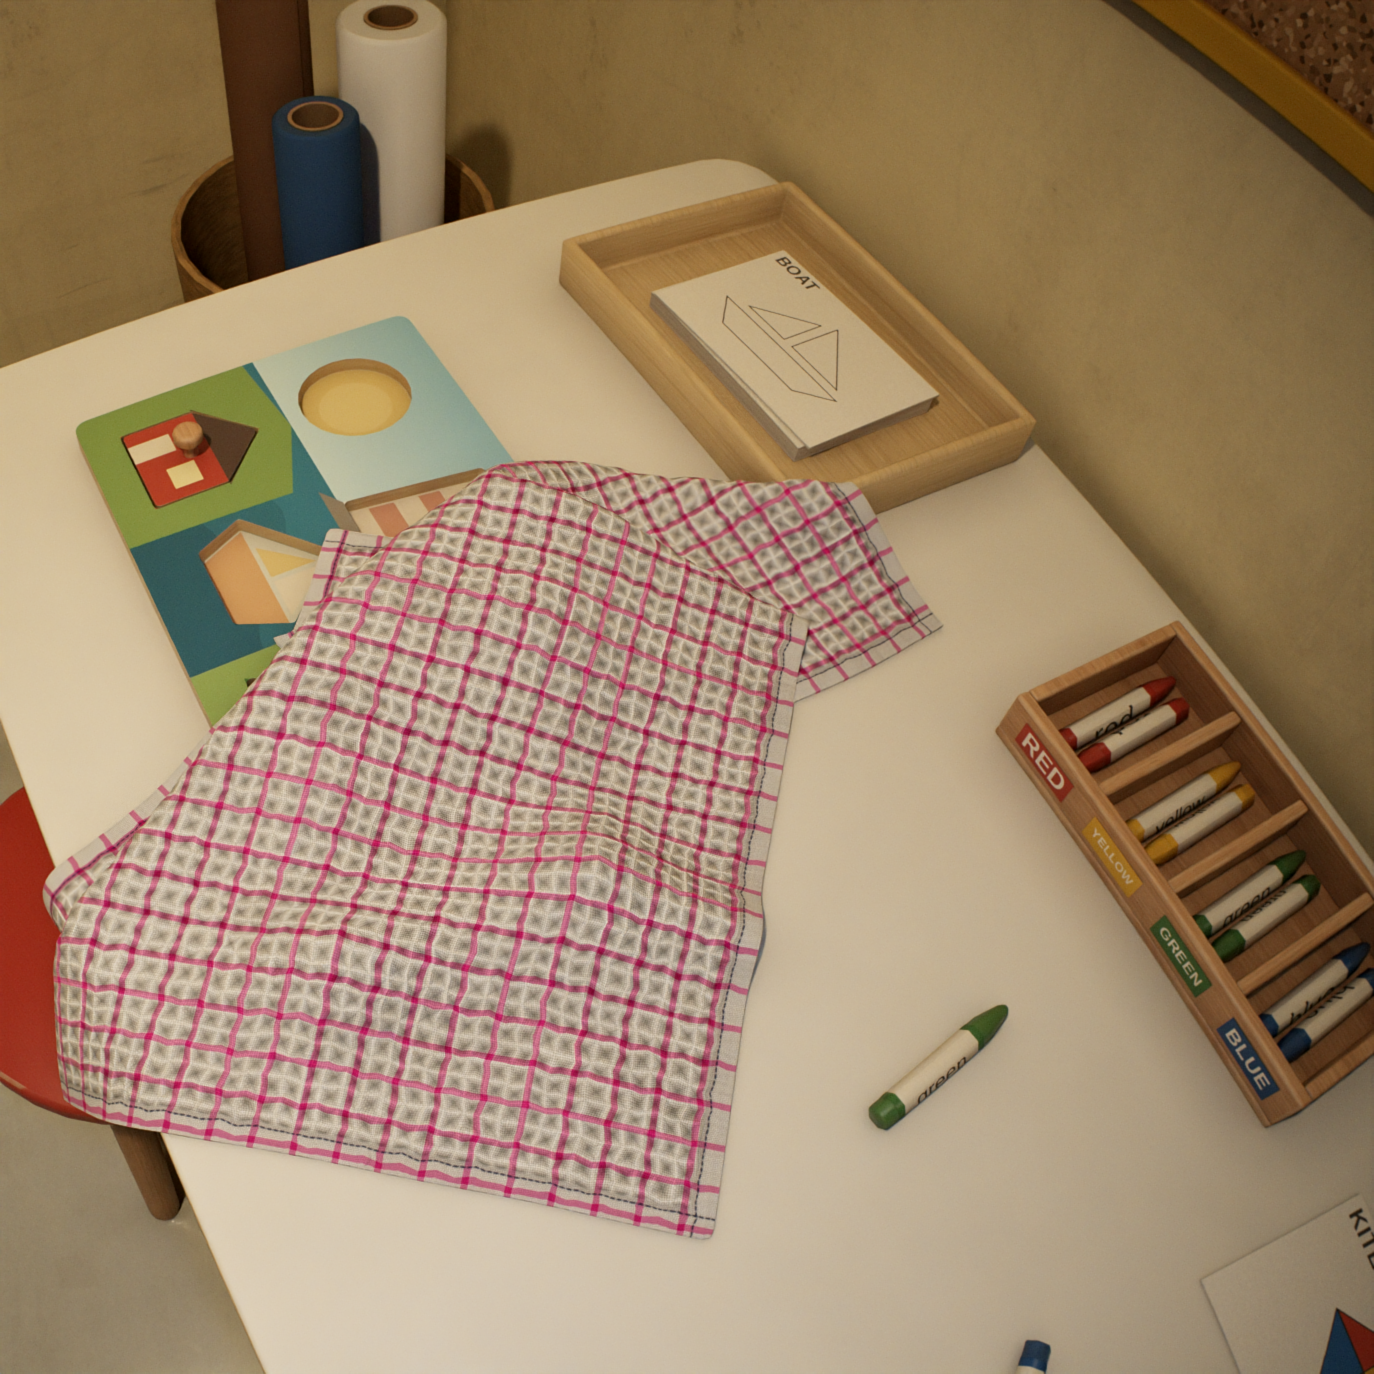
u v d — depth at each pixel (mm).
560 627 627
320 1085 562
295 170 901
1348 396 531
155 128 1193
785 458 720
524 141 1193
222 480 704
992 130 669
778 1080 565
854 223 824
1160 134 563
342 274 803
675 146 973
